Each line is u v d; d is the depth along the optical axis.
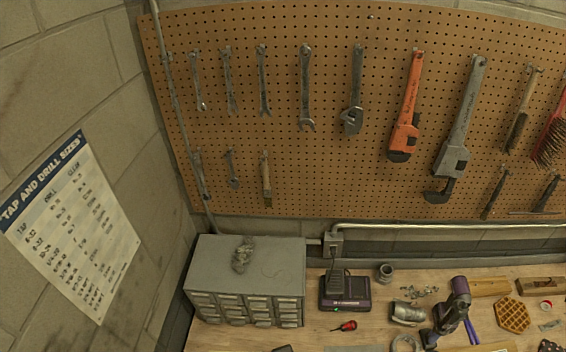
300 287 0.951
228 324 1.122
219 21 0.660
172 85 0.743
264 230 1.201
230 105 0.768
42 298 0.445
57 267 0.491
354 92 0.717
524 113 0.679
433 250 1.205
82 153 0.568
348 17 0.630
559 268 1.174
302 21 0.647
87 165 0.586
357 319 1.118
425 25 0.617
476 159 0.851
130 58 0.716
